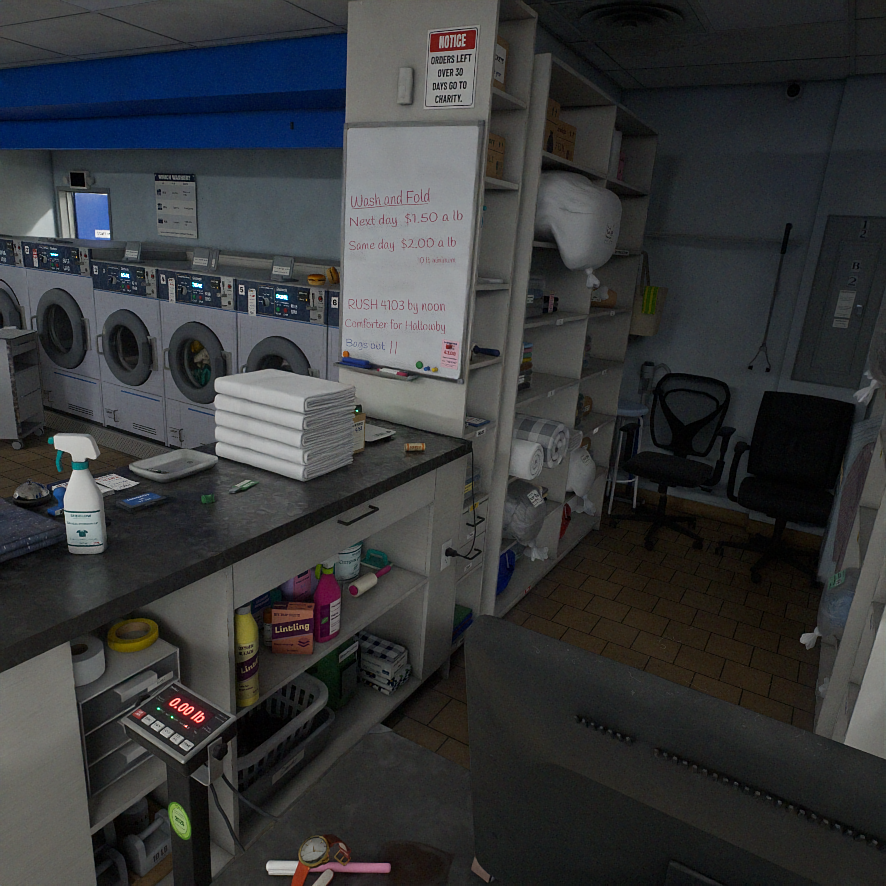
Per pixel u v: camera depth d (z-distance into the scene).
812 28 3.130
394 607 2.642
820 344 4.200
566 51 3.684
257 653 1.749
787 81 4.053
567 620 3.396
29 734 1.239
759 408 4.247
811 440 4.100
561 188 2.653
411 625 2.617
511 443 2.898
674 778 0.374
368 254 2.605
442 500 2.479
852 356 4.124
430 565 2.506
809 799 0.342
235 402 2.065
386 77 2.407
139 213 7.311
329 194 5.976
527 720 0.417
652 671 3.029
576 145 3.254
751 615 3.576
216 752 1.117
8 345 4.983
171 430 4.975
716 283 4.525
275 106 4.530
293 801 2.047
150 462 2.021
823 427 4.062
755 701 2.874
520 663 0.419
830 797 0.338
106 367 5.245
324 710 2.268
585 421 4.098
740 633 3.394
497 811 0.486
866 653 2.295
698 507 4.911
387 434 2.493
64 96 5.057
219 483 1.948
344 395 2.080
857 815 0.332
